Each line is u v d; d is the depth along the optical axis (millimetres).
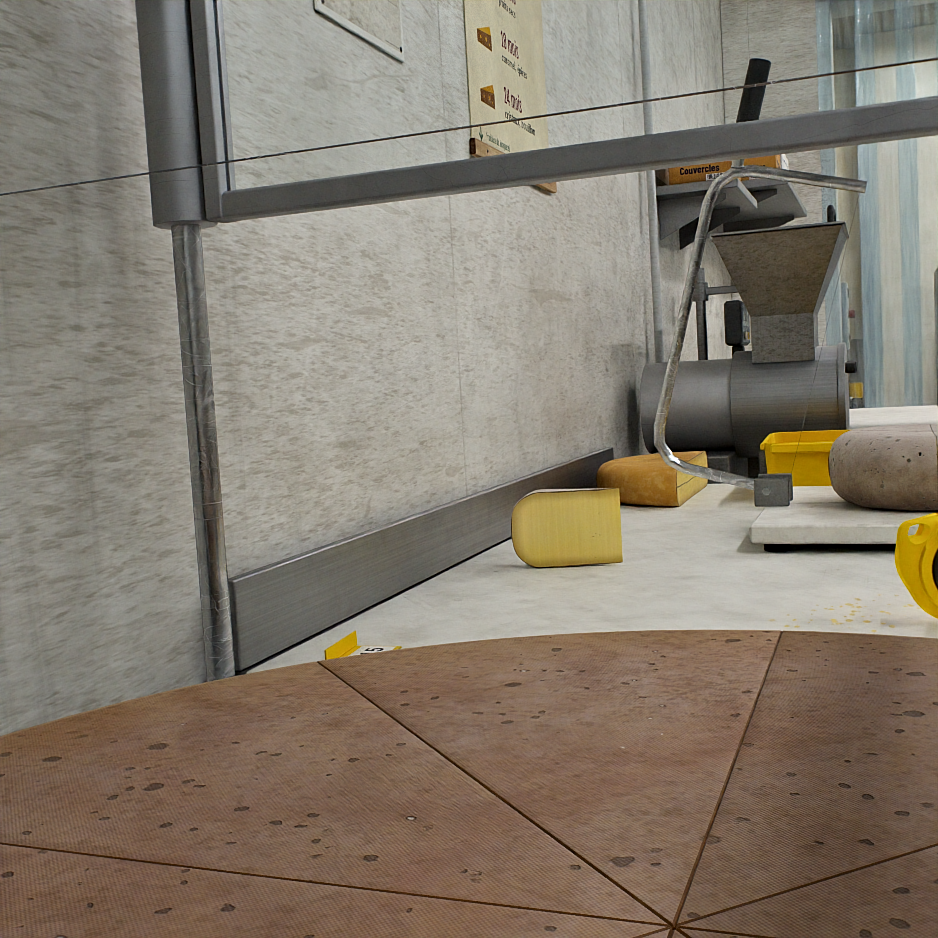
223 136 808
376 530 1192
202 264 831
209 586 840
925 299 7401
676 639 543
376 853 317
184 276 822
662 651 522
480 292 1610
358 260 1237
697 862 300
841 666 479
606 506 1330
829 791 342
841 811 327
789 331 2339
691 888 284
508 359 1722
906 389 7453
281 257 1078
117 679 833
